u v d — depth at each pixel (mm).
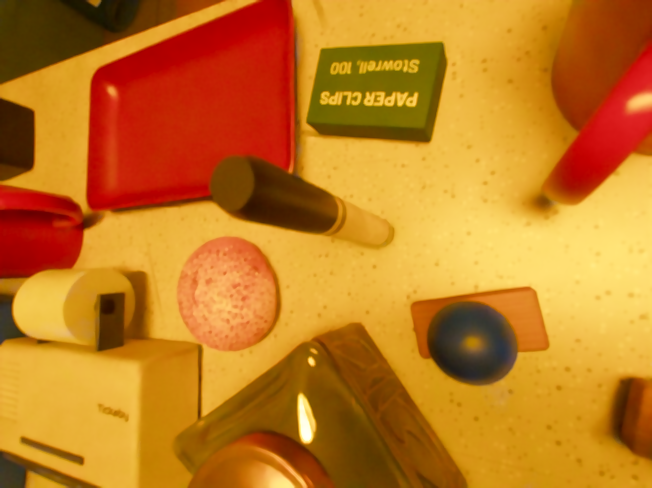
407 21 211
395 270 204
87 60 350
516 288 163
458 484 170
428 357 177
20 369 264
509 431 174
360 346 186
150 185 292
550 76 177
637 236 158
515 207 179
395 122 187
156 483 218
